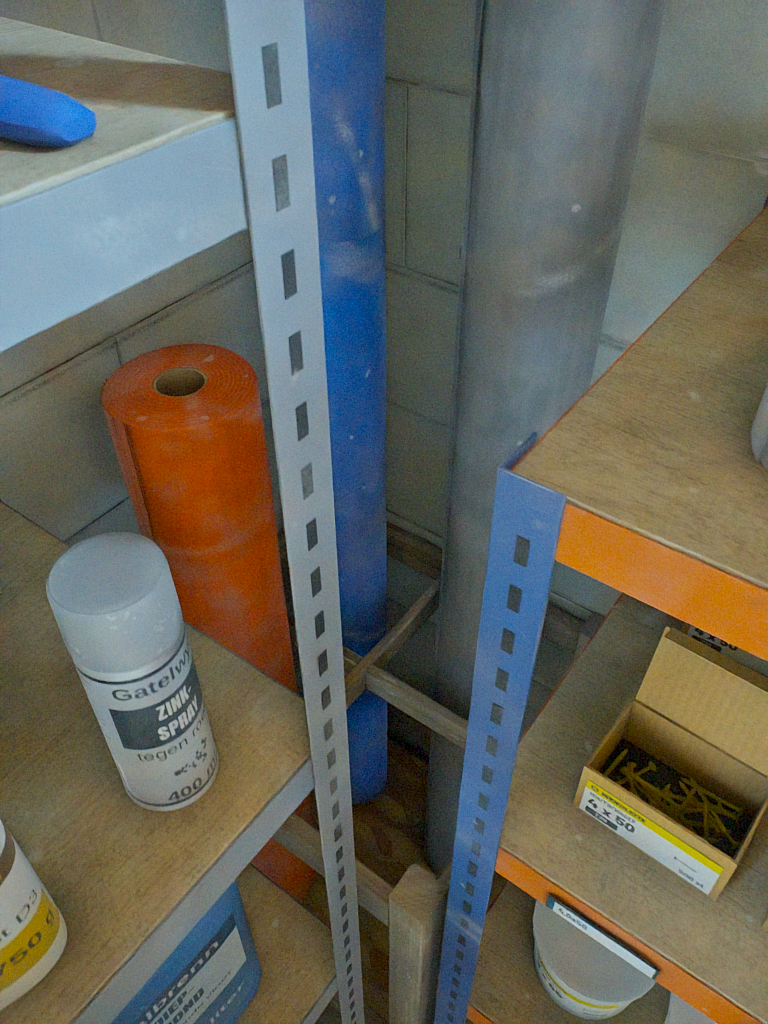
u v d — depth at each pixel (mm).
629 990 831
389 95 865
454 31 786
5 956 440
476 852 679
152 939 500
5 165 258
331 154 741
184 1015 729
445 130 849
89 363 858
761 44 646
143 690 467
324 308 841
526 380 729
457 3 769
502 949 945
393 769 1582
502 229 649
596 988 833
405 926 851
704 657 619
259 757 582
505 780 588
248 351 1053
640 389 477
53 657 646
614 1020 893
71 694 621
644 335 519
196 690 513
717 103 686
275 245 336
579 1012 880
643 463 428
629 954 613
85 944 493
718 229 741
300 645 496
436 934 888
